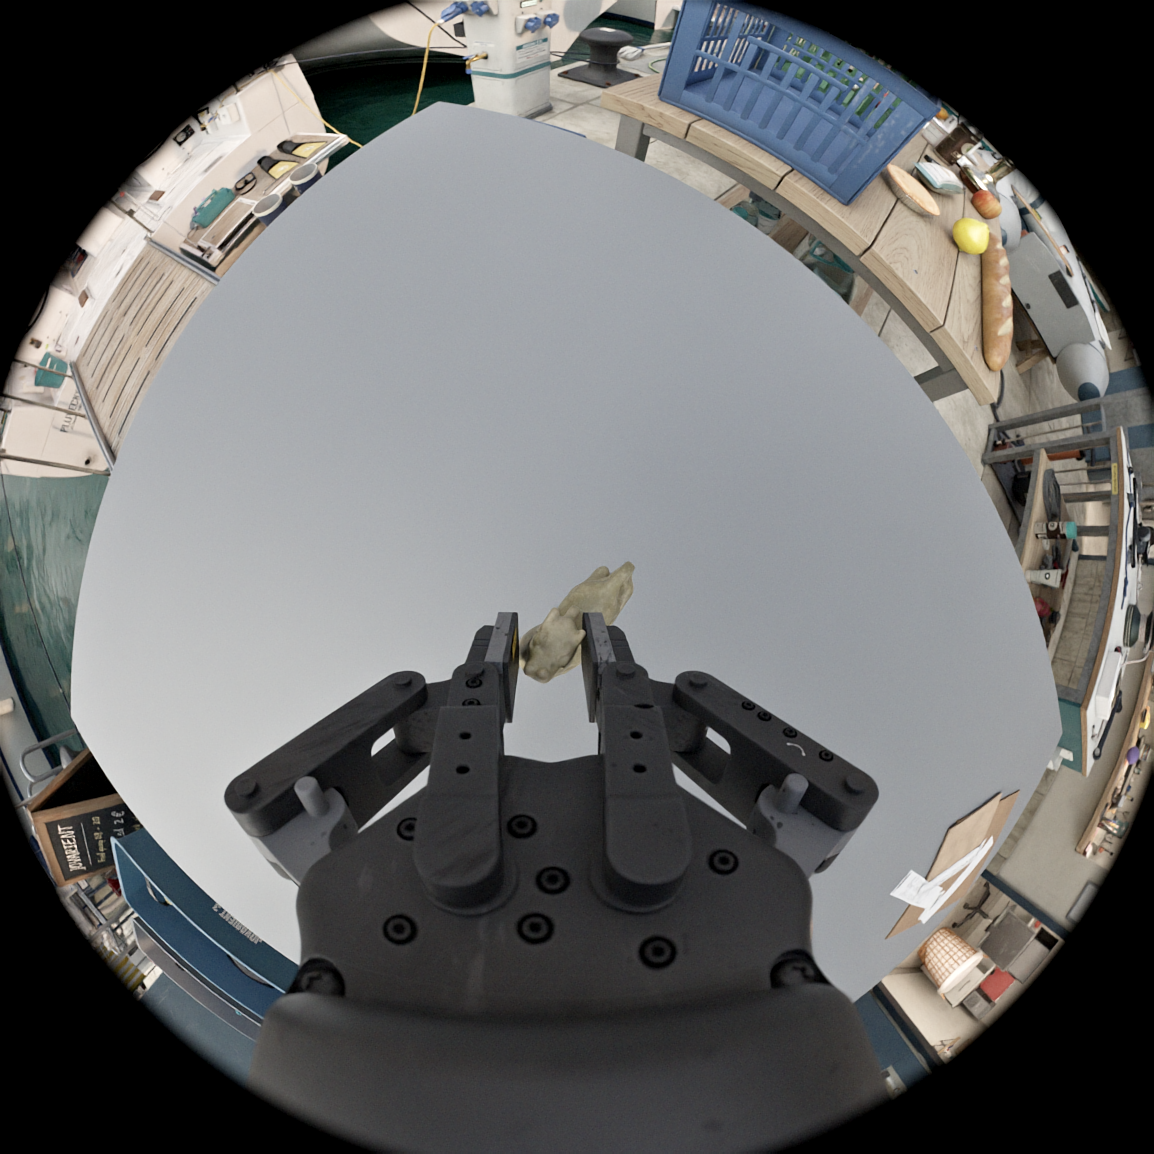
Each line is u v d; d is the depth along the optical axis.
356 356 0.303
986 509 0.354
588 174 0.297
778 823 0.062
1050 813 0.857
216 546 0.305
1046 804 0.922
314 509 0.311
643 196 0.303
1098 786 0.595
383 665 0.324
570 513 0.325
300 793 0.055
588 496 0.324
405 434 0.312
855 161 0.194
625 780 0.061
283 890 0.335
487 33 0.410
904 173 0.235
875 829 0.375
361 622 0.321
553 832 0.056
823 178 0.249
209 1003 0.506
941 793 0.382
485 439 0.316
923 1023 0.749
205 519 0.302
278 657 0.317
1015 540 1.253
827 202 0.268
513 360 0.313
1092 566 1.176
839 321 0.325
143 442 0.285
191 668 0.311
